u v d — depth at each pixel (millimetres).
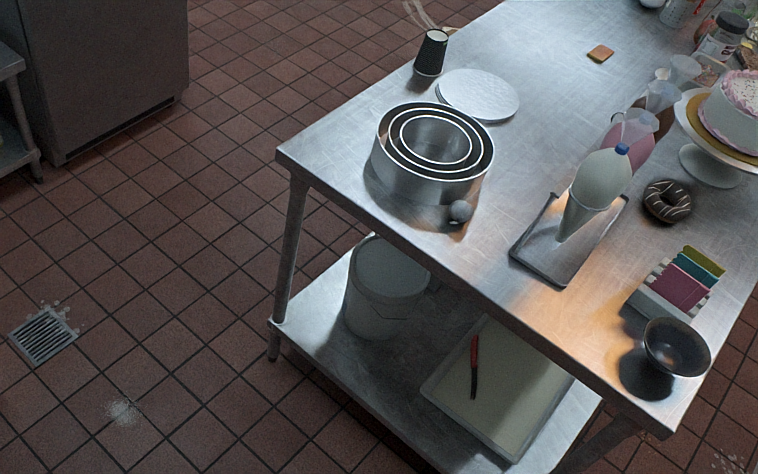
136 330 2122
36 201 2422
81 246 2314
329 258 2369
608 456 1987
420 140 1405
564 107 1532
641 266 1243
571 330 1137
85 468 1836
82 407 1946
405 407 1763
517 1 1821
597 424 2051
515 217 1293
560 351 1113
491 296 1168
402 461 1926
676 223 1325
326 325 1902
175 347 2095
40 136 2420
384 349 1869
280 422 1970
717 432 2067
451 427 1738
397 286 1707
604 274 1223
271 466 1885
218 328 2152
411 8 3472
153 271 2270
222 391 2016
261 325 2173
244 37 3172
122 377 2016
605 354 1112
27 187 2461
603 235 1279
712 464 1996
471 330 1894
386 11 3431
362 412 2011
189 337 2122
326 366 1820
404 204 1288
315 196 2552
